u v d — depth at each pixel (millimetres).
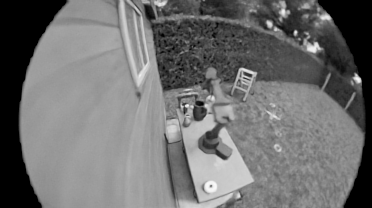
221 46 2504
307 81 4331
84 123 166
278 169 1216
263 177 1197
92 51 179
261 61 3043
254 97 2717
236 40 2449
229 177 635
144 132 637
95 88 213
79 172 117
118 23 297
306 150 1343
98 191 149
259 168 1288
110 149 255
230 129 1906
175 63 2571
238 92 2924
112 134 283
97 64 213
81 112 158
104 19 186
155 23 1724
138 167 420
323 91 4072
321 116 2029
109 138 262
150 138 752
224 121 473
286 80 3919
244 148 1591
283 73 3533
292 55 2909
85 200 101
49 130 69
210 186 554
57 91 87
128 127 419
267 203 916
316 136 1513
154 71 1554
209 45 2422
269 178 1160
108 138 256
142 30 728
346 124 1532
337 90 2958
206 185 568
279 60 3073
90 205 107
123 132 364
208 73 587
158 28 1852
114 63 322
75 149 124
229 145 825
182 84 3107
